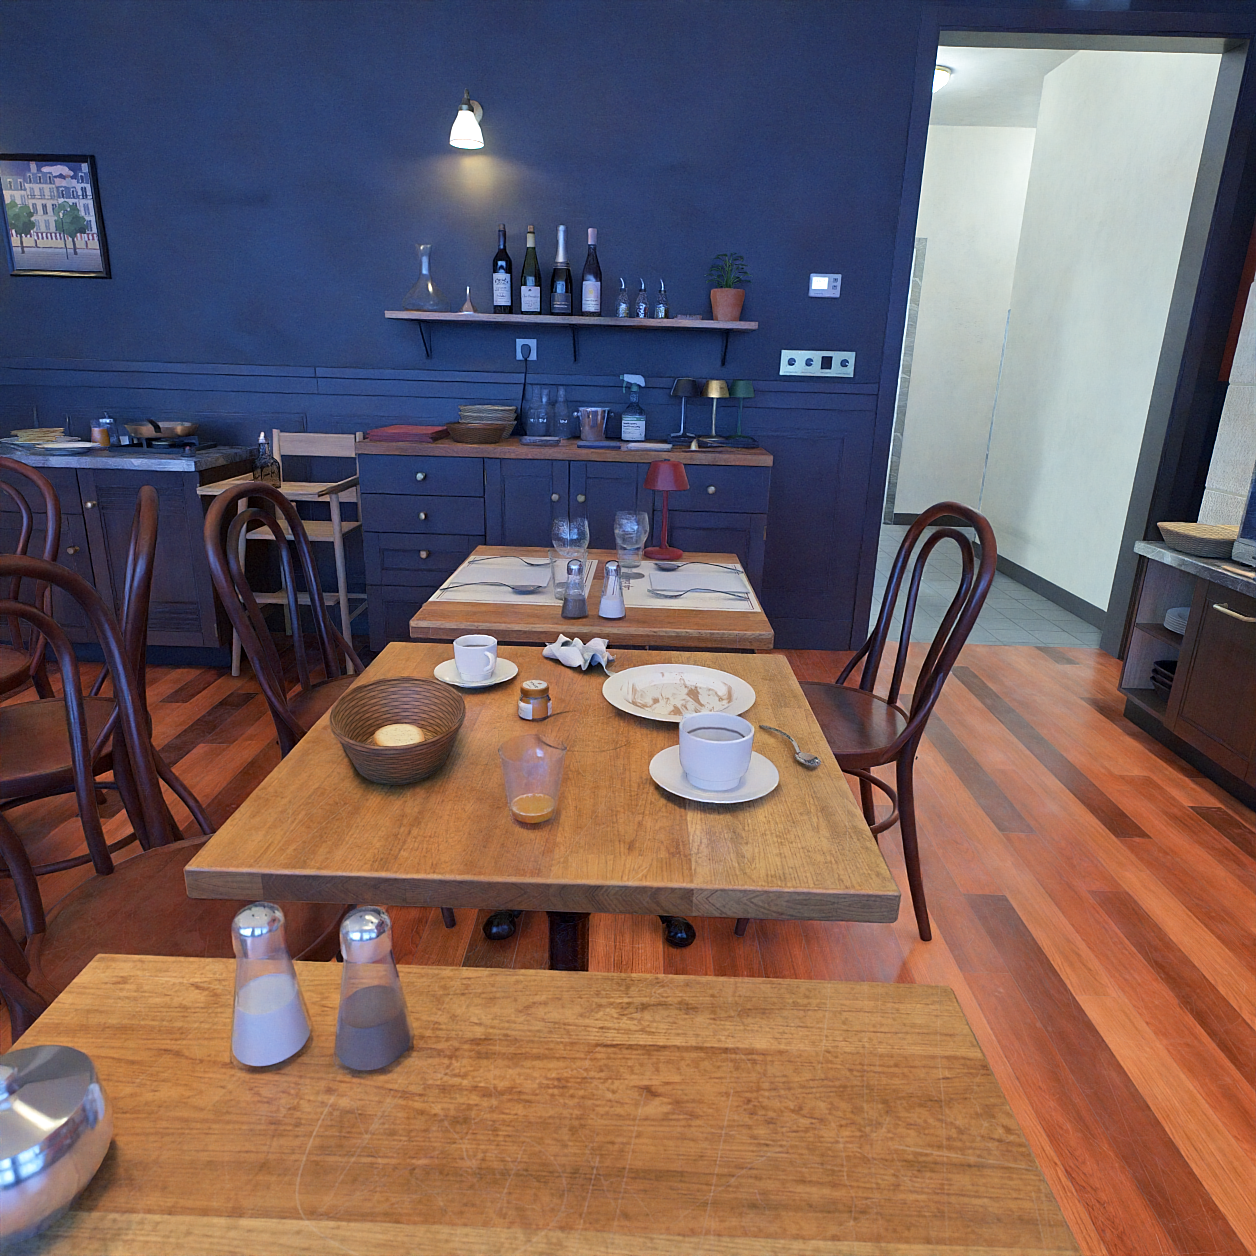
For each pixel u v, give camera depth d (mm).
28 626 3244
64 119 3196
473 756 986
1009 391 5329
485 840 814
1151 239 3880
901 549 1984
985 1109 526
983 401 6609
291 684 3186
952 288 6369
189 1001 593
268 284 3358
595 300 3180
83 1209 448
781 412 3469
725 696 1165
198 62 3132
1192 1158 1354
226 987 608
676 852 804
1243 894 2058
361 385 3456
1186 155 3646
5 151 3233
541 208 3258
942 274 6341
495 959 1756
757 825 856
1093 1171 1327
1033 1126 1403
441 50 3107
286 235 3303
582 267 3318
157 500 1602
